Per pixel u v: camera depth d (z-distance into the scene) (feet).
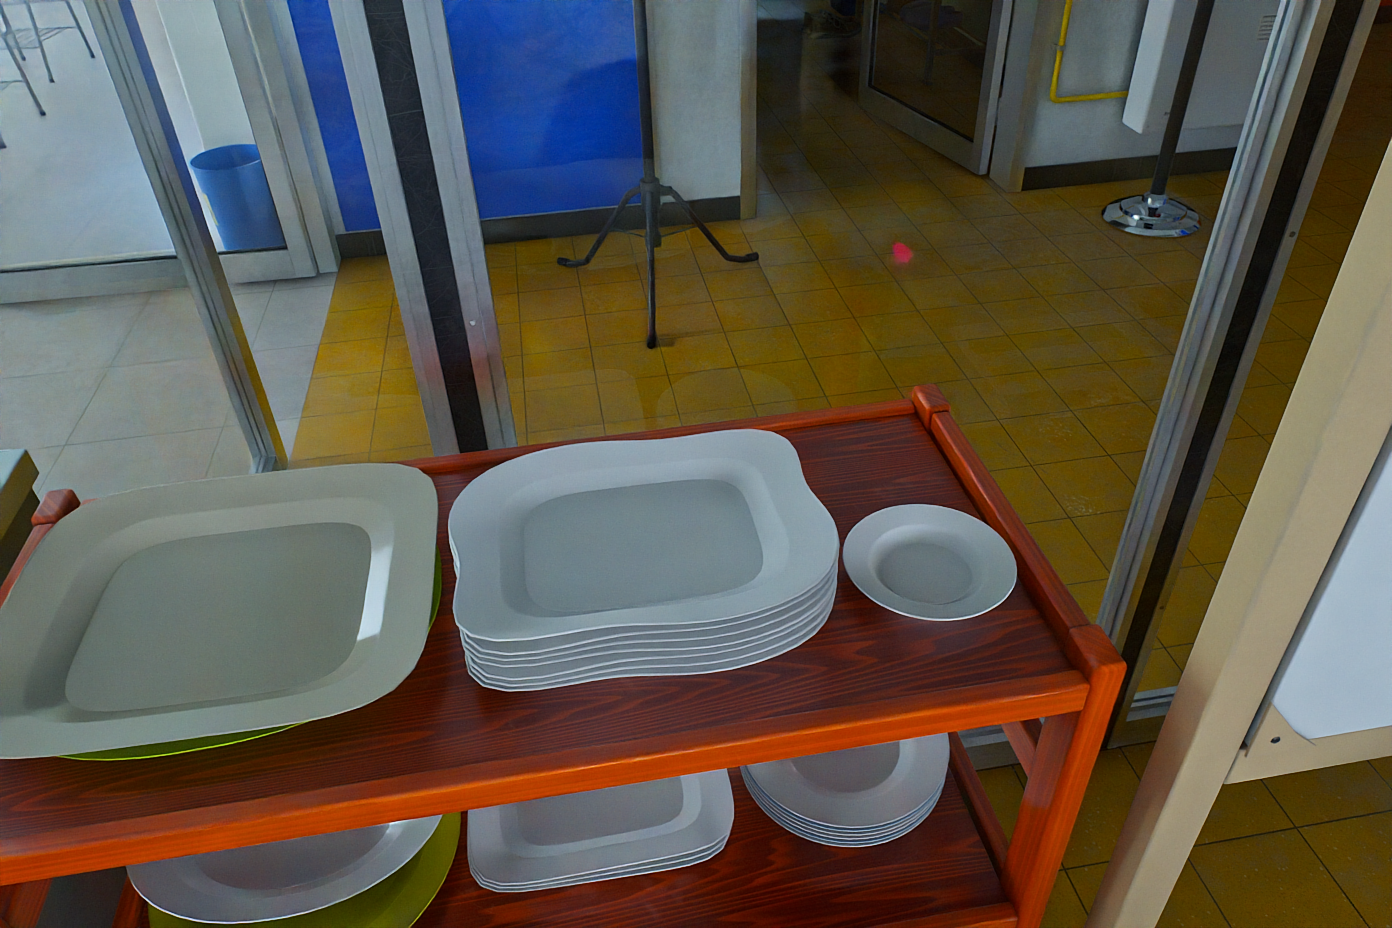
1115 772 5.691
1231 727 2.474
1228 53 11.168
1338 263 10.551
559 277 10.897
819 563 2.621
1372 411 1.907
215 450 8.513
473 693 2.651
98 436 8.741
